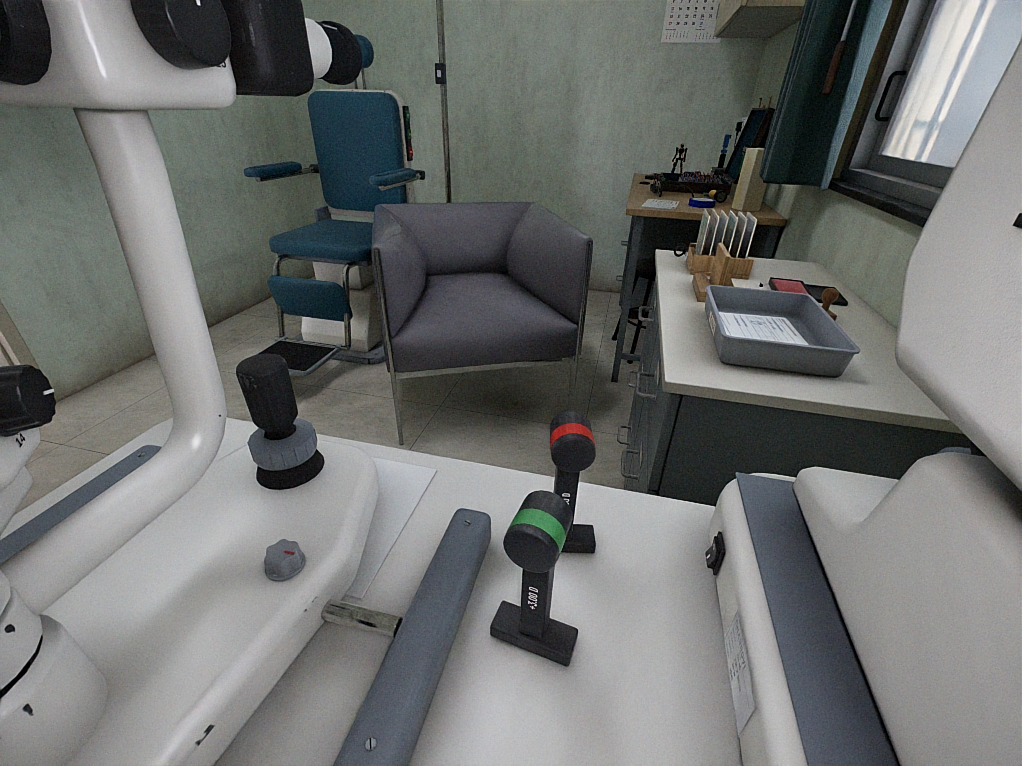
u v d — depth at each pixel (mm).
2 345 1712
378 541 404
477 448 1693
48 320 1811
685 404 724
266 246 2851
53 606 292
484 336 1560
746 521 355
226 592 303
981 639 172
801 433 702
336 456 423
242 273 2701
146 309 265
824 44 1146
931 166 993
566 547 396
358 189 2289
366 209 2345
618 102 2645
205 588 305
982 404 156
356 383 2066
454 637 325
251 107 2596
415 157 3063
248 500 374
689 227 2460
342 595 342
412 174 2094
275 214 2885
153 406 1871
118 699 248
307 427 398
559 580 377
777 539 338
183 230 2305
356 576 373
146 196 241
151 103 214
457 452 1670
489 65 2705
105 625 282
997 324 155
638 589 372
